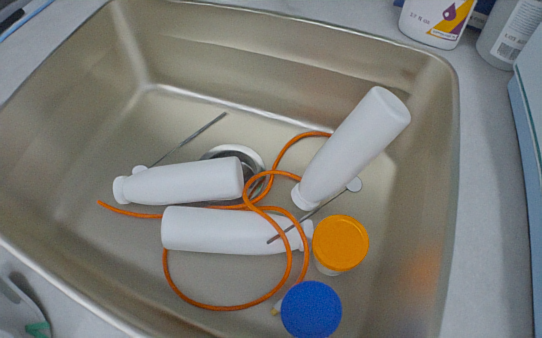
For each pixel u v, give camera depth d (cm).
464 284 20.2
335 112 48.4
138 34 48.4
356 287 38.1
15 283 19.7
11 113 31.4
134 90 55.2
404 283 28.6
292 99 49.5
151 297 37.0
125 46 49.0
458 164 25.6
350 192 45.5
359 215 43.6
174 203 42.0
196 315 36.1
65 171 44.0
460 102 29.8
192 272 39.3
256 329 35.5
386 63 37.3
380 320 31.0
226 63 48.0
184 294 37.7
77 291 19.7
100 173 47.2
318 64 42.0
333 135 36.4
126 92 53.5
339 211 44.0
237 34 42.0
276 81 47.5
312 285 31.7
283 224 38.1
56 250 38.6
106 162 48.4
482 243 21.8
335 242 34.3
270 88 49.2
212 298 37.6
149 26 46.1
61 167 42.9
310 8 38.4
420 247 27.2
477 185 24.6
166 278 38.2
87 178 46.6
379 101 30.7
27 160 36.1
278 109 52.0
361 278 38.7
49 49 36.0
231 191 40.4
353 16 37.5
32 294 19.4
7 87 32.3
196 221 36.5
